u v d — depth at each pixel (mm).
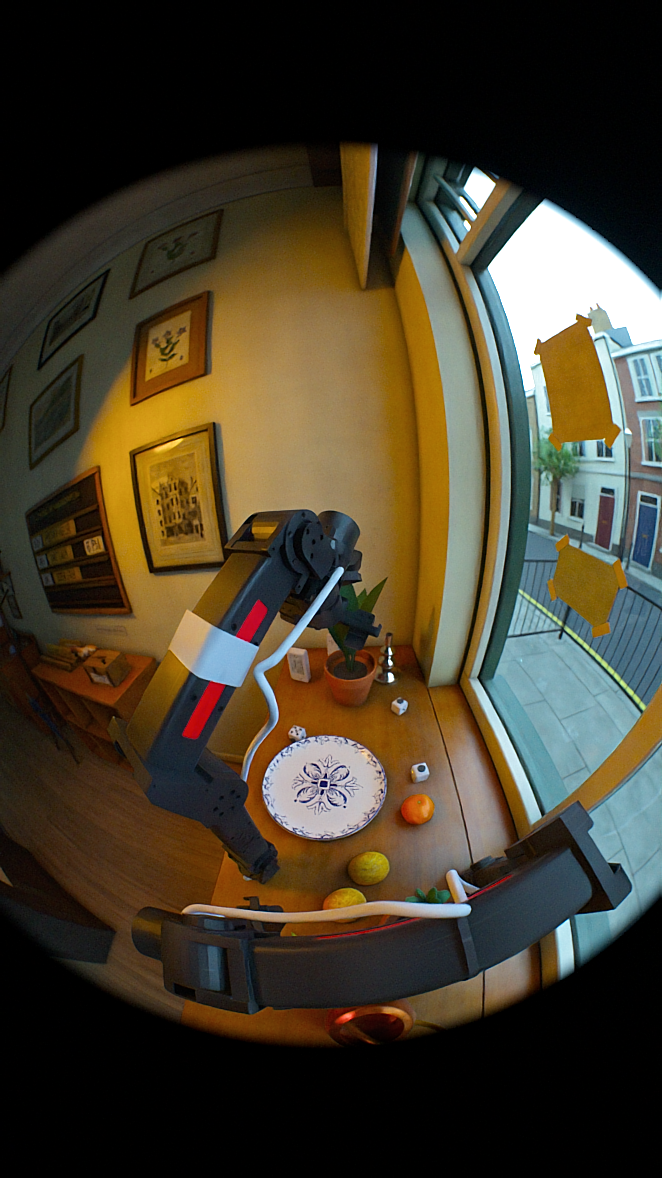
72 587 1005
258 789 480
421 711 664
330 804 434
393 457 720
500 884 51
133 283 340
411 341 499
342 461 740
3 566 1083
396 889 241
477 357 368
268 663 197
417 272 266
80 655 967
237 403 676
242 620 190
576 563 288
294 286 459
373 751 565
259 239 309
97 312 392
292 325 543
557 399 229
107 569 953
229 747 1421
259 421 702
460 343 359
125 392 637
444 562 606
